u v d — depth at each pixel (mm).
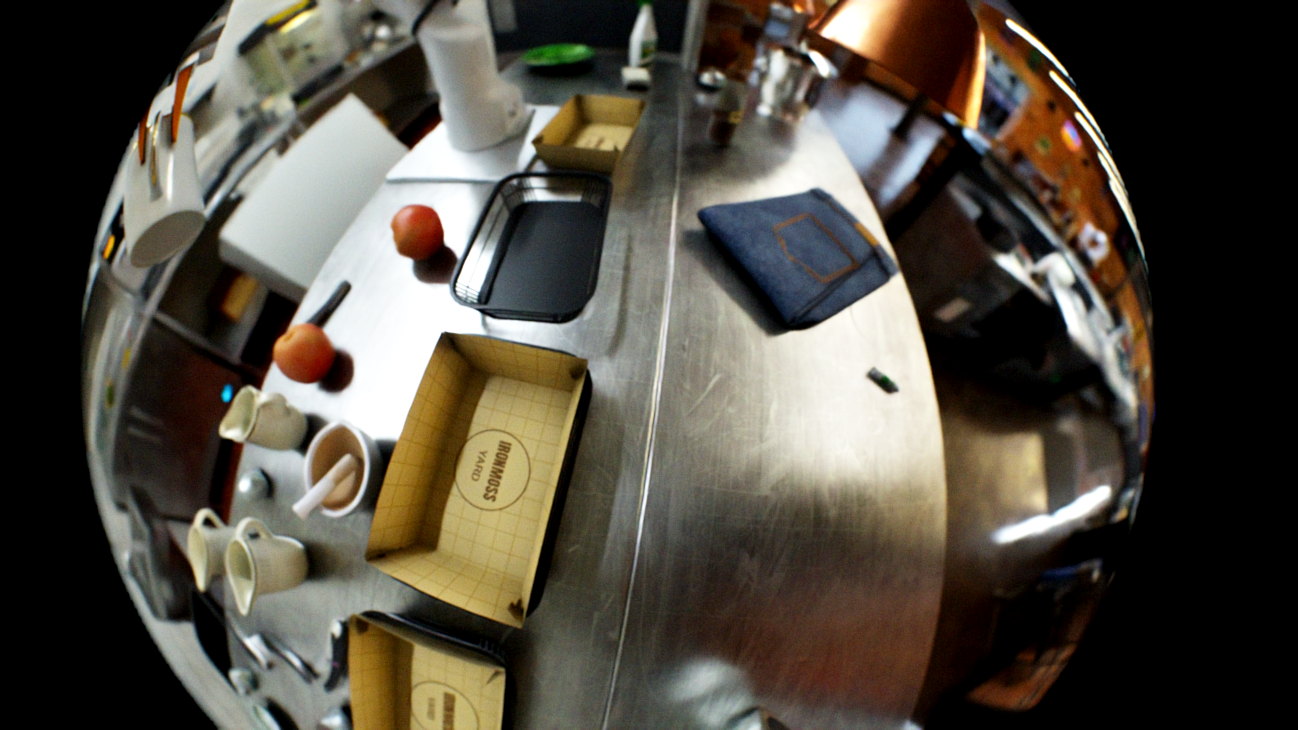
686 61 713
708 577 260
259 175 872
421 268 389
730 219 398
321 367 293
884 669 201
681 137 540
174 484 579
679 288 384
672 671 222
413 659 204
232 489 982
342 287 362
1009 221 932
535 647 228
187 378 722
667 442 311
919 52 85
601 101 516
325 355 297
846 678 204
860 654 215
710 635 237
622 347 350
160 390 545
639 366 342
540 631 235
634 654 229
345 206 1194
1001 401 1367
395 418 307
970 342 1395
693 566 264
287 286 1044
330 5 867
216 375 914
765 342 360
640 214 436
